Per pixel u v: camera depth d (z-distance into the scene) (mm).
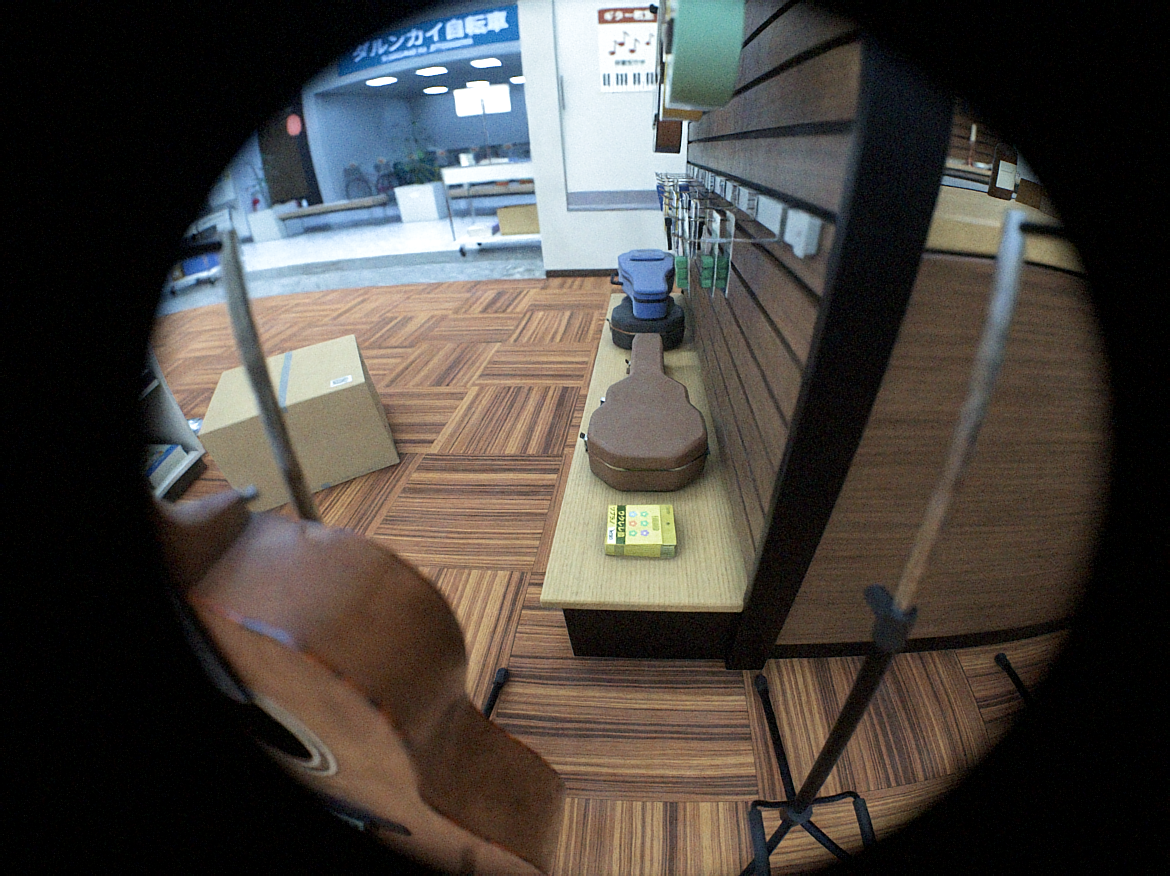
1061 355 373
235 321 246
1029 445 445
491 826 297
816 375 391
